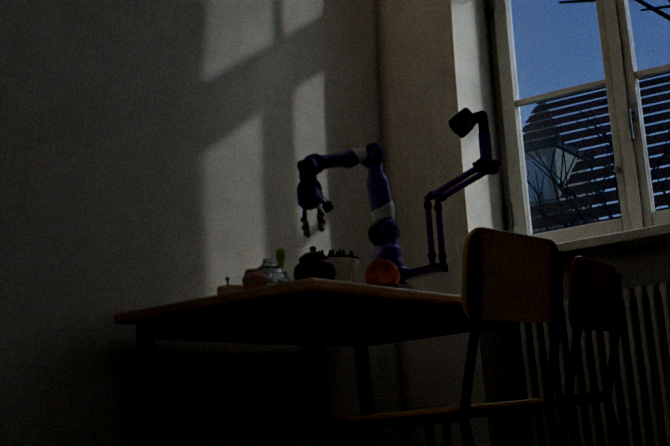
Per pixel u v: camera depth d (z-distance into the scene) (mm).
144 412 2070
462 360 3326
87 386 1992
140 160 2319
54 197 1988
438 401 3337
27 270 1863
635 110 3542
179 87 2512
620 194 3527
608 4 3635
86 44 2150
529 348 3351
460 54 3559
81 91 2121
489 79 3771
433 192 2557
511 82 3748
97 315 2076
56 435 1849
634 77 3577
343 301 2049
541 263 2084
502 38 3791
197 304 1983
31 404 1792
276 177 2907
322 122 3202
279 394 2727
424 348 3384
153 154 2373
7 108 1850
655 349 3154
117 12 2277
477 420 3275
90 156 2133
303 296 1931
